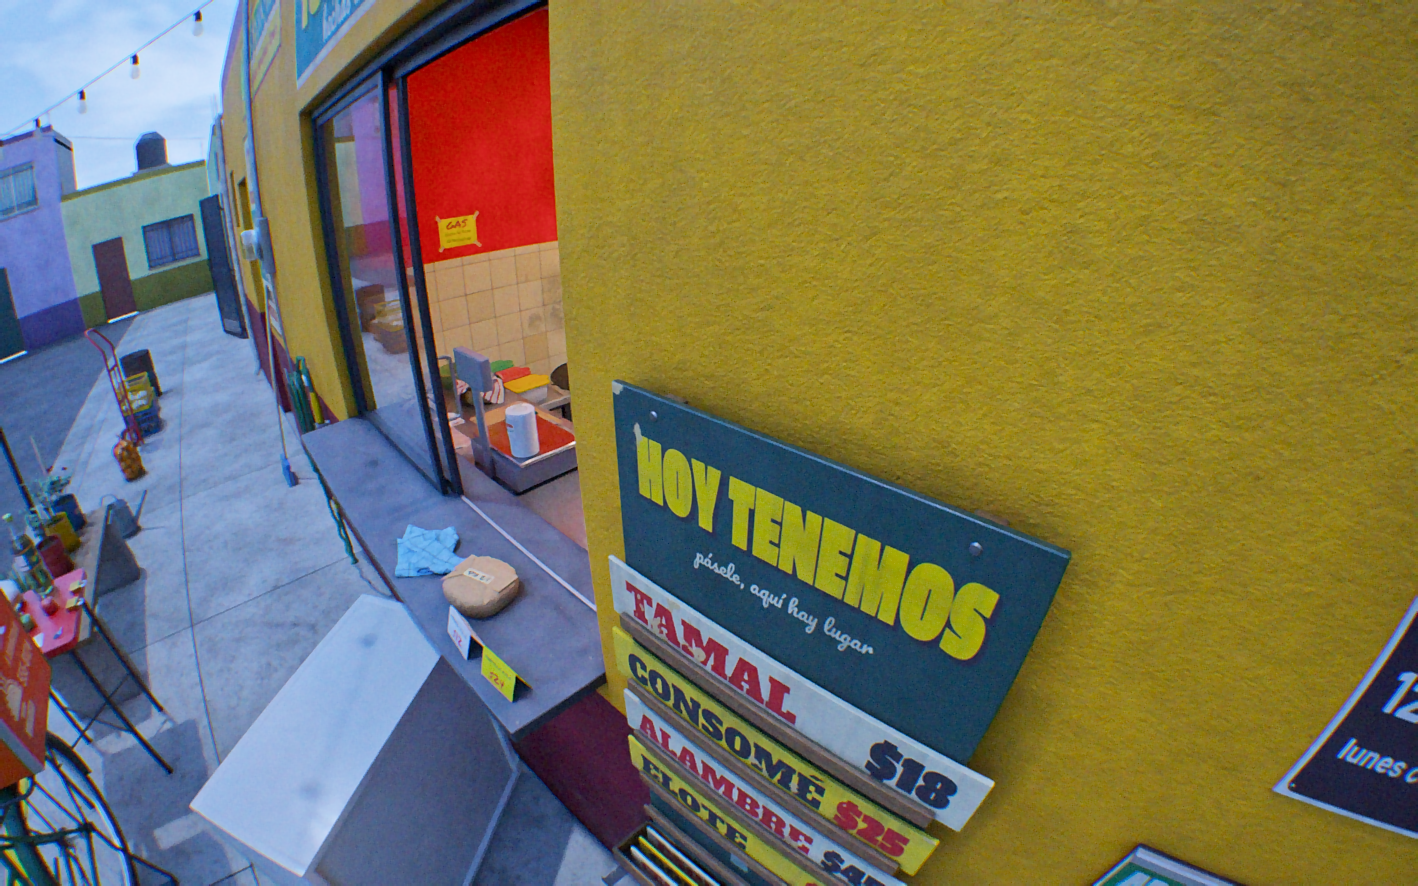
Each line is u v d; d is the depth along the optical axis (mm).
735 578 516
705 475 499
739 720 582
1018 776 387
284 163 1708
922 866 504
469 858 1310
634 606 653
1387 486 157
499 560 1105
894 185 332
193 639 1997
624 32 438
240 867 1131
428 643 1263
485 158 2544
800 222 391
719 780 665
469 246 2644
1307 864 186
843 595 428
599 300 582
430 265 2522
